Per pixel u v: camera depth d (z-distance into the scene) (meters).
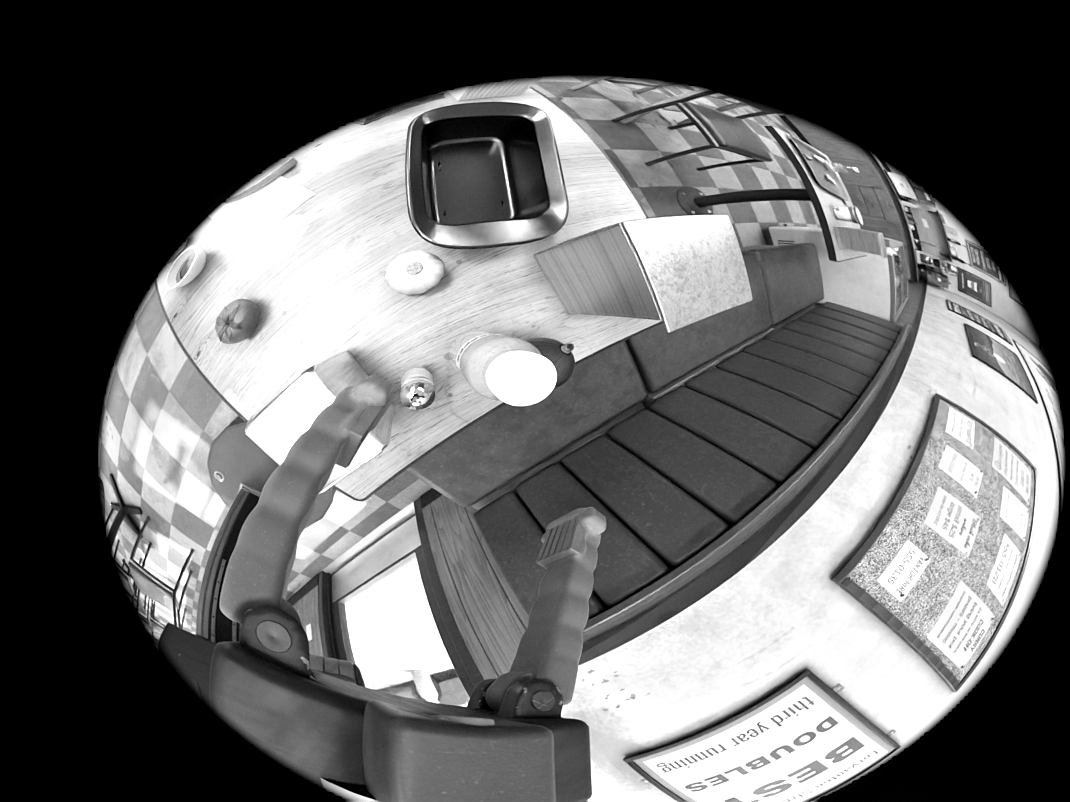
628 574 0.550
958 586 0.195
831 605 0.392
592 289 0.237
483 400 0.349
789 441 0.614
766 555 0.544
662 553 0.561
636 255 0.159
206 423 0.469
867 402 0.589
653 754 0.260
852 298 0.961
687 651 0.457
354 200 0.101
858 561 0.410
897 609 0.283
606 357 0.712
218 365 0.131
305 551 1.017
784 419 0.659
